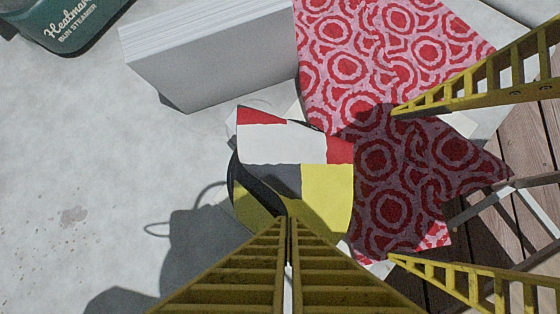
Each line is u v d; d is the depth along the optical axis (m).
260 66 0.317
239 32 0.256
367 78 0.324
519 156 1.032
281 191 0.199
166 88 0.301
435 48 0.353
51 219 0.358
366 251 0.299
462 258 0.982
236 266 0.108
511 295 0.402
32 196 0.367
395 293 0.084
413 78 0.336
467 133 0.332
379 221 0.303
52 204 0.362
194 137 0.363
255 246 0.119
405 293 0.977
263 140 0.203
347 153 0.200
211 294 0.087
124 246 0.343
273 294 0.087
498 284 0.134
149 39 0.251
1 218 0.365
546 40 0.142
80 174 0.367
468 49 0.349
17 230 0.359
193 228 0.340
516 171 1.022
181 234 0.340
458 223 0.882
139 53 0.249
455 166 0.306
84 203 0.359
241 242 0.332
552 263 0.405
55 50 0.382
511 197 1.013
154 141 0.367
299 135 0.202
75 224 0.354
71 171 0.369
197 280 0.091
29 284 0.344
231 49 0.275
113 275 0.337
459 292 0.148
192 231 0.339
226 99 0.363
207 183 0.350
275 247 0.118
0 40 0.421
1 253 0.355
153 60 0.256
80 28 0.372
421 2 0.368
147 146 0.366
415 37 0.357
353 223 0.305
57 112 0.388
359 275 0.096
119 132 0.374
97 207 0.356
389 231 0.303
